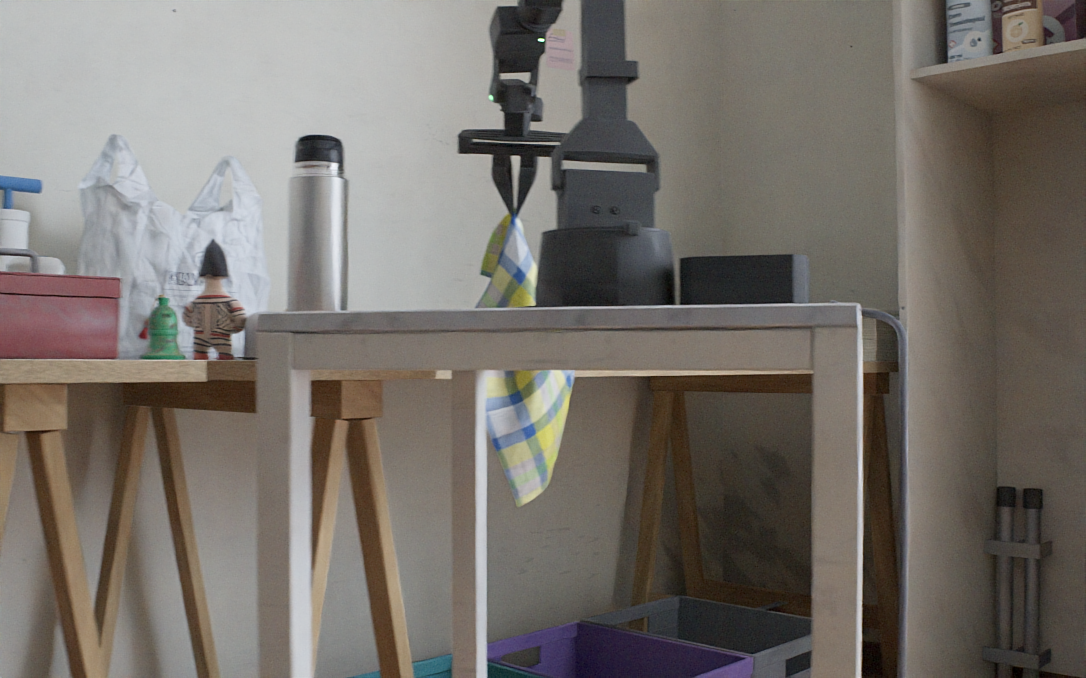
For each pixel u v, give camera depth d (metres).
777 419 2.828
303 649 0.894
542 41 1.342
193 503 1.840
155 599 1.786
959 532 2.259
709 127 2.924
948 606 2.219
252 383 1.427
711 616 2.329
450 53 2.271
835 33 2.723
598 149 1.040
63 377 1.016
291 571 0.879
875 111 2.645
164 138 1.812
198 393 1.528
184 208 1.838
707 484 2.890
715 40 2.953
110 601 1.620
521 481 1.408
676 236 2.811
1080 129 2.288
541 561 2.440
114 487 1.667
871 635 2.629
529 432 1.404
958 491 2.257
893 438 2.601
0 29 1.617
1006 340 2.398
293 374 0.885
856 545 0.758
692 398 2.848
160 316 1.432
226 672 1.876
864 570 2.646
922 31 2.176
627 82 1.071
